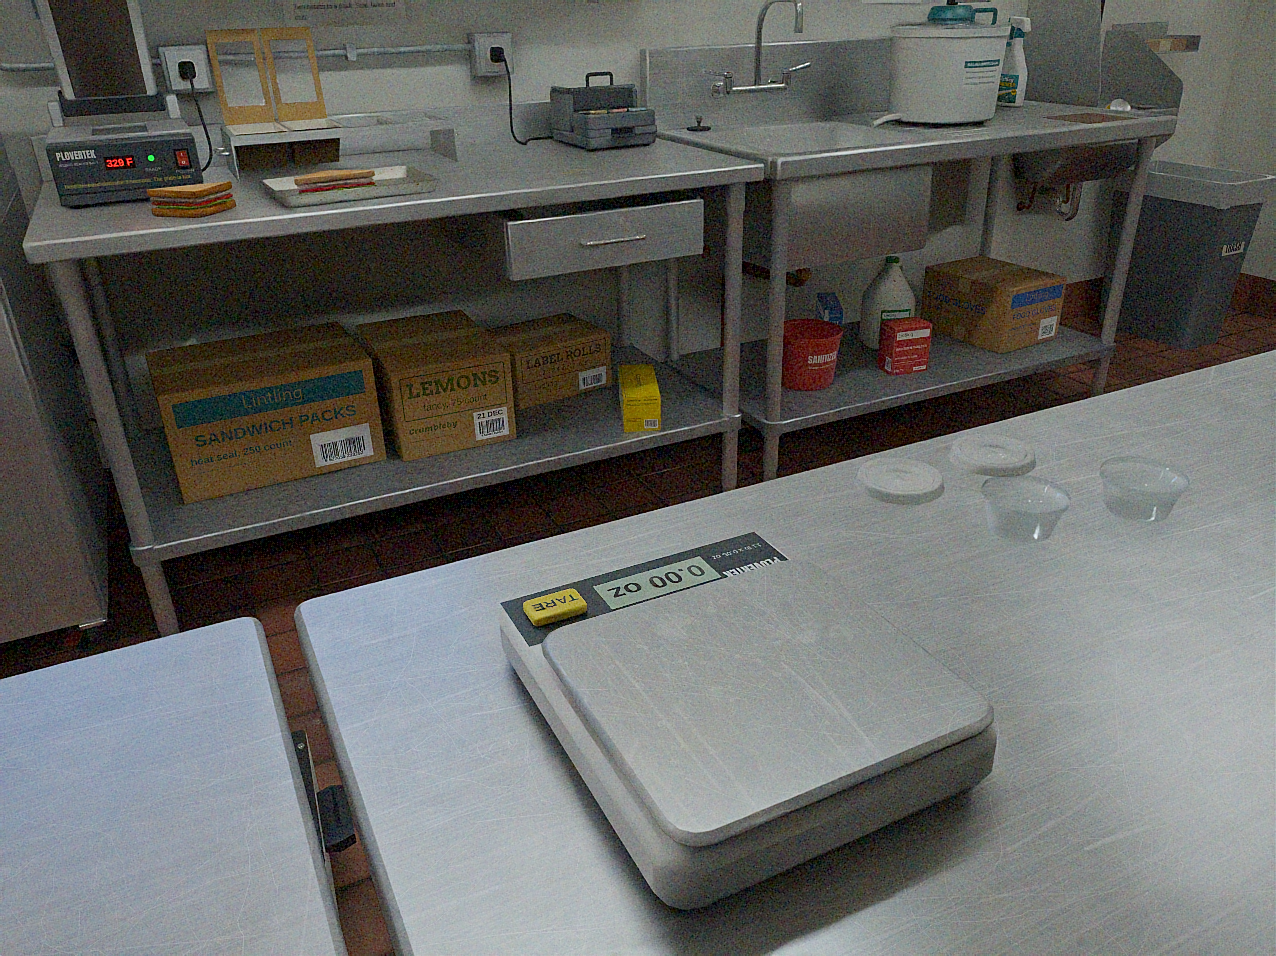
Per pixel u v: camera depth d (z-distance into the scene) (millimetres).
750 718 467
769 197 2502
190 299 2552
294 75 2456
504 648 578
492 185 2089
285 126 2312
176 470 2141
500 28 2632
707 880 412
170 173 1998
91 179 1941
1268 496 759
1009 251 3796
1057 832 464
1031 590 649
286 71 2444
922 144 2481
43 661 2104
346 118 2440
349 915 1502
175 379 2157
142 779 510
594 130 2483
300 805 491
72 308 1782
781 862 431
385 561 2445
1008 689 559
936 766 459
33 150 2242
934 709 470
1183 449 839
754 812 414
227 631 628
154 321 2534
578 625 539
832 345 2815
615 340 3168
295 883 447
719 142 2630
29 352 1834
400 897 439
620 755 447
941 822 471
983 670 575
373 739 533
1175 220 3594
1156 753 510
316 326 2484
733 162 2294
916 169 2615
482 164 2354
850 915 425
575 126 2537
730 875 418
